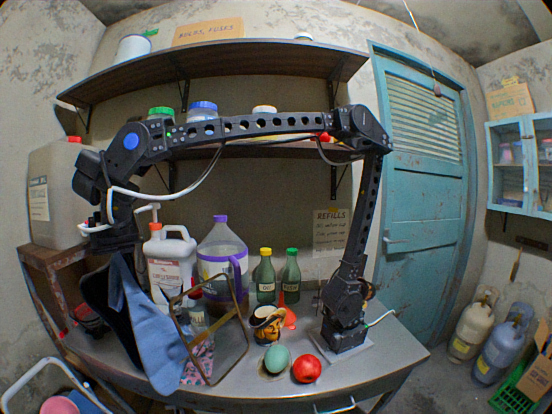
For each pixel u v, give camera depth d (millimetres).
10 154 212
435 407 414
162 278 553
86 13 291
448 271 898
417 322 930
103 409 224
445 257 879
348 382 291
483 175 759
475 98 692
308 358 321
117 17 470
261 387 297
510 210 514
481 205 782
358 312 380
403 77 727
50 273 282
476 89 684
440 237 842
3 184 194
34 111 289
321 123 320
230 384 299
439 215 837
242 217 696
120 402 306
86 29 366
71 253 388
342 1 586
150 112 481
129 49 416
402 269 856
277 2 578
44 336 276
